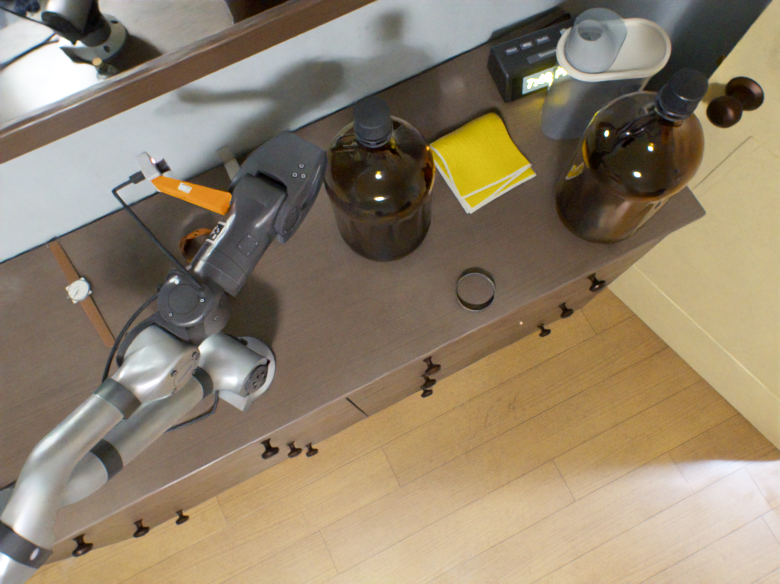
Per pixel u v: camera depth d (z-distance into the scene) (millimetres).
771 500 1653
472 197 1032
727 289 1351
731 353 1523
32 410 963
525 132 1068
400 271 1006
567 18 1129
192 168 1059
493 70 1072
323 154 737
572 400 1741
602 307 1812
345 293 998
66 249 1036
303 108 1053
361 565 1640
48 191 939
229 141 1039
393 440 1727
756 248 1186
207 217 1044
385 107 686
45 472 561
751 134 1006
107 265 1025
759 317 1330
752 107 958
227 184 1059
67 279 1016
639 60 875
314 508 1684
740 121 1006
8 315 1007
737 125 1016
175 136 961
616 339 1785
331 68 991
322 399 952
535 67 1031
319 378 961
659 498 1662
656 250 1468
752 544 1625
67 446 578
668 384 1745
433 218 1029
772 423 1604
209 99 921
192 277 662
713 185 1155
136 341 655
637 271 1602
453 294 992
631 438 1707
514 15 1103
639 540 1635
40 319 1003
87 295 1003
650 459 1690
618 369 1761
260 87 951
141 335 659
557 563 1626
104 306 1006
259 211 693
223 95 927
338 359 969
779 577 1601
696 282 1427
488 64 1085
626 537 1638
